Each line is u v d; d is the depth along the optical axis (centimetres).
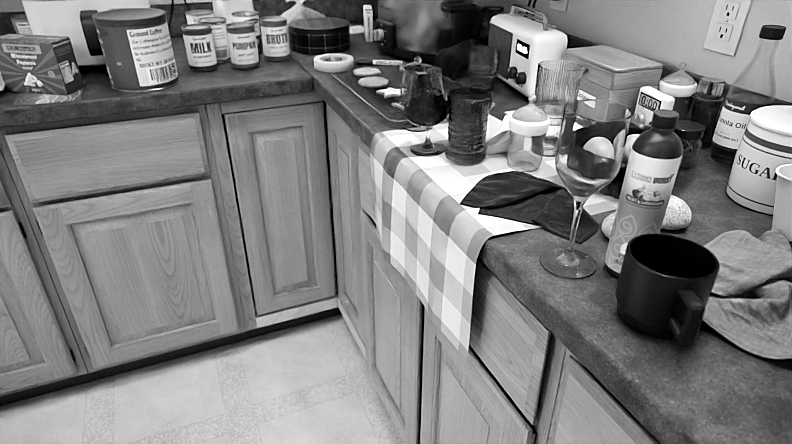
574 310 65.7
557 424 73.4
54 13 139.0
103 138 136.6
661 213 65.8
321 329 199.3
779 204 77.7
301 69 154.3
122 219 148.7
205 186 152.3
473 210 85.5
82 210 142.8
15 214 138.6
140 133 139.4
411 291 114.8
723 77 109.9
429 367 114.1
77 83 136.0
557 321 66.4
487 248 78.6
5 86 139.1
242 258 170.1
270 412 167.7
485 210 85.1
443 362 108.2
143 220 150.7
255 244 169.8
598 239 79.2
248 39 150.0
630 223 66.9
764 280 65.7
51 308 152.2
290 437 160.1
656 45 122.7
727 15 106.0
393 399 147.4
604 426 64.2
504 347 82.5
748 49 104.3
